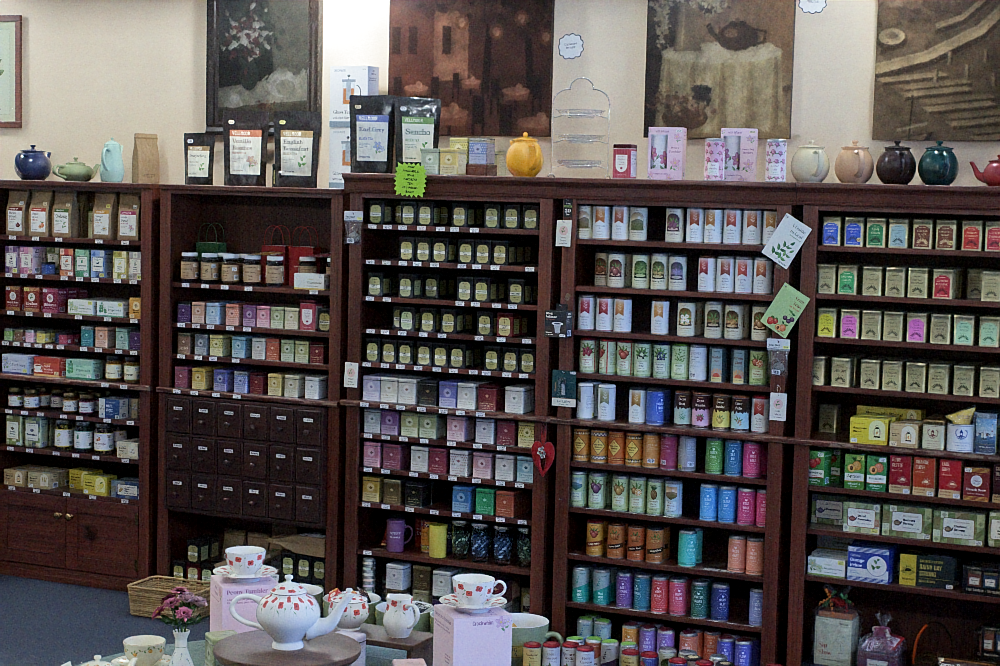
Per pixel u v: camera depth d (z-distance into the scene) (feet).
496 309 23.505
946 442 20.588
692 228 21.734
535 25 23.332
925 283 20.569
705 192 21.456
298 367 24.311
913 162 20.728
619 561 22.380
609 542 22.480
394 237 24.477
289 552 24.639
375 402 23.611
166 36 25.986
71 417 26.032
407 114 23.490
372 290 23.719
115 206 25.663
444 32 23.908
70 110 26.815
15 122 27.200
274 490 24.385
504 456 23.021
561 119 23.393
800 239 21.022
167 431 25.121
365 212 23.914
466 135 23.865
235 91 25.422
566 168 23.407
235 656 11.594
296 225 25.141
